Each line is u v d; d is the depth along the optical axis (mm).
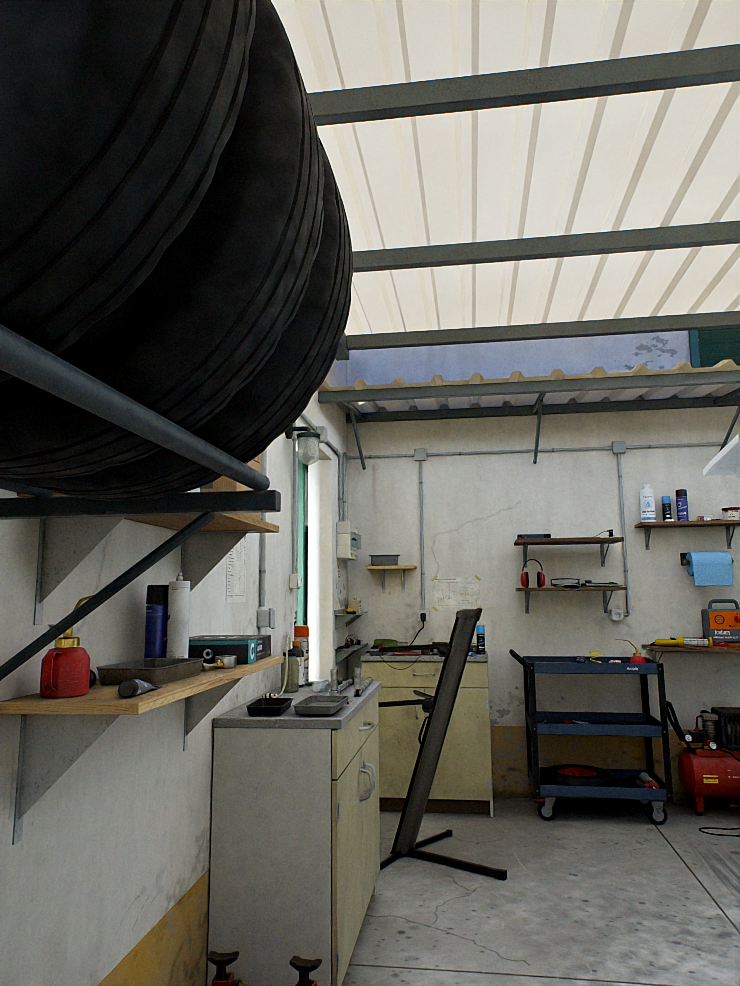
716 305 3937
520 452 4719
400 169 2645
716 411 4604
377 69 2149
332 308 920
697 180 2748
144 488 936
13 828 1294
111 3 416
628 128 2436
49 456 719
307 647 3120
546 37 2065
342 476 4696
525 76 2145
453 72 2171
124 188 472
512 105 2185
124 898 1686
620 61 2111
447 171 2661
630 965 2458
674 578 4497
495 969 2432
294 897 2156
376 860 2956
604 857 3441
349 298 996
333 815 2175
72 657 1303
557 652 4529
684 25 2054
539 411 4284
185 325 668
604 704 4449
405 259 3210
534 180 2727
